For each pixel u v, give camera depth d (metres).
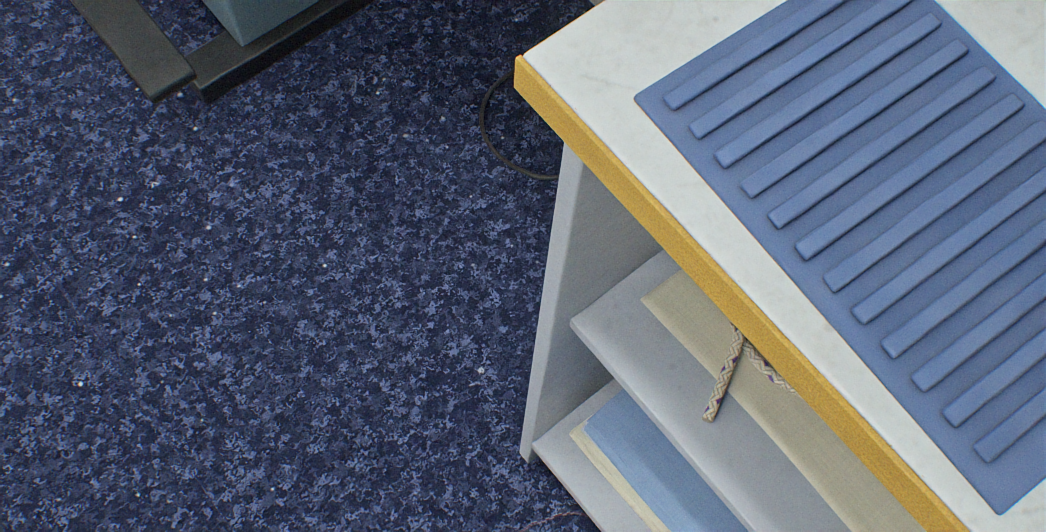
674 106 0.566
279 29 1.558
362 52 1.597
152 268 1.453
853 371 0.524
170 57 1.383
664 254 0.989
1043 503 0.503
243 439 1.370
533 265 1.478
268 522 1.332
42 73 1.560
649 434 1.219
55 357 1.400
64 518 1.323
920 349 0.524
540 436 1.289
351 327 1.433
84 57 1.573
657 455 1.212
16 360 1.396
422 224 1.494
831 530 0.900
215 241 1.472
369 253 1.474
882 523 0.903
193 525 1.327
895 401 0.519
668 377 0.944
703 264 0.547
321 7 1.576
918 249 0.545
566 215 0.761
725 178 0.555
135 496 1.337
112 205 1.485
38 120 1.531
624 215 0.833
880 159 0.564
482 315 1.447
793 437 0.928
